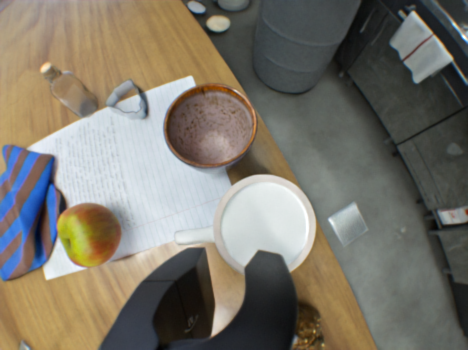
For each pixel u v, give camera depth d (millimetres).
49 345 214
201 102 219
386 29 838
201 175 269
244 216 169
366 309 1114
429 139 929
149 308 84
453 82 665
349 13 739
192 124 239
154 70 297
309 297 245
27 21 329
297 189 172
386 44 891
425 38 641
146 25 317
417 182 1137
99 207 216
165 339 88
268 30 942
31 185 231
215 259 251
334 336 235
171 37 311
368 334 235
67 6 333
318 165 1272
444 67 671
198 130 254
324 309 242
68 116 280
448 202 944
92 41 310
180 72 297
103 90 290
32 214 224
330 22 767
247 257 163
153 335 71
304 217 170
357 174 1271
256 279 104
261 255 129
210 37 1434
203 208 262
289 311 81
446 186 926
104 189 262
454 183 868
